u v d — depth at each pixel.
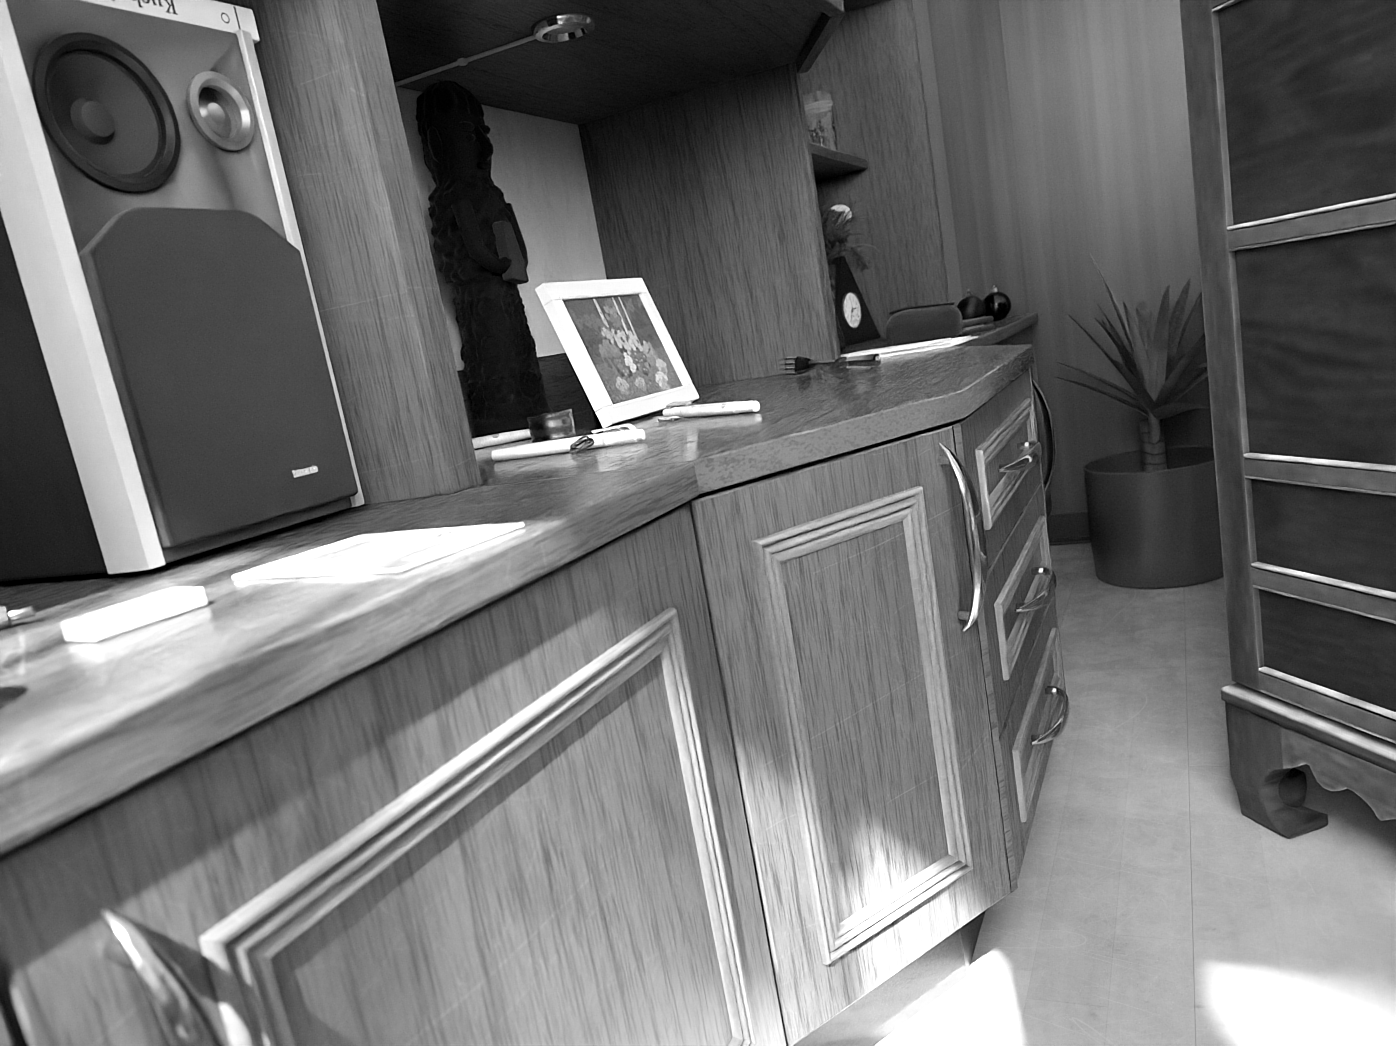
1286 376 0.916
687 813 0.615
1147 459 1.931
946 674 0.794
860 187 2.259
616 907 0.536
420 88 1.211
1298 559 0.949
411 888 0.402
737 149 1.462
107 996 0.291
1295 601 0.963
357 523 0.631
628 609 0.570
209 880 0.323
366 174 0.663
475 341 1.164
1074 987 0.878
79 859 0.286
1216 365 0.988
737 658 0.680
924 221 2.224
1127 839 1.087
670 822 0.595
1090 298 2.173
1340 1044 0.766
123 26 0.567
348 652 0.371
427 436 0.696
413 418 0.697
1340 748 0.926
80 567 0.584
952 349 1.361
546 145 1.466
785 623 0.698
